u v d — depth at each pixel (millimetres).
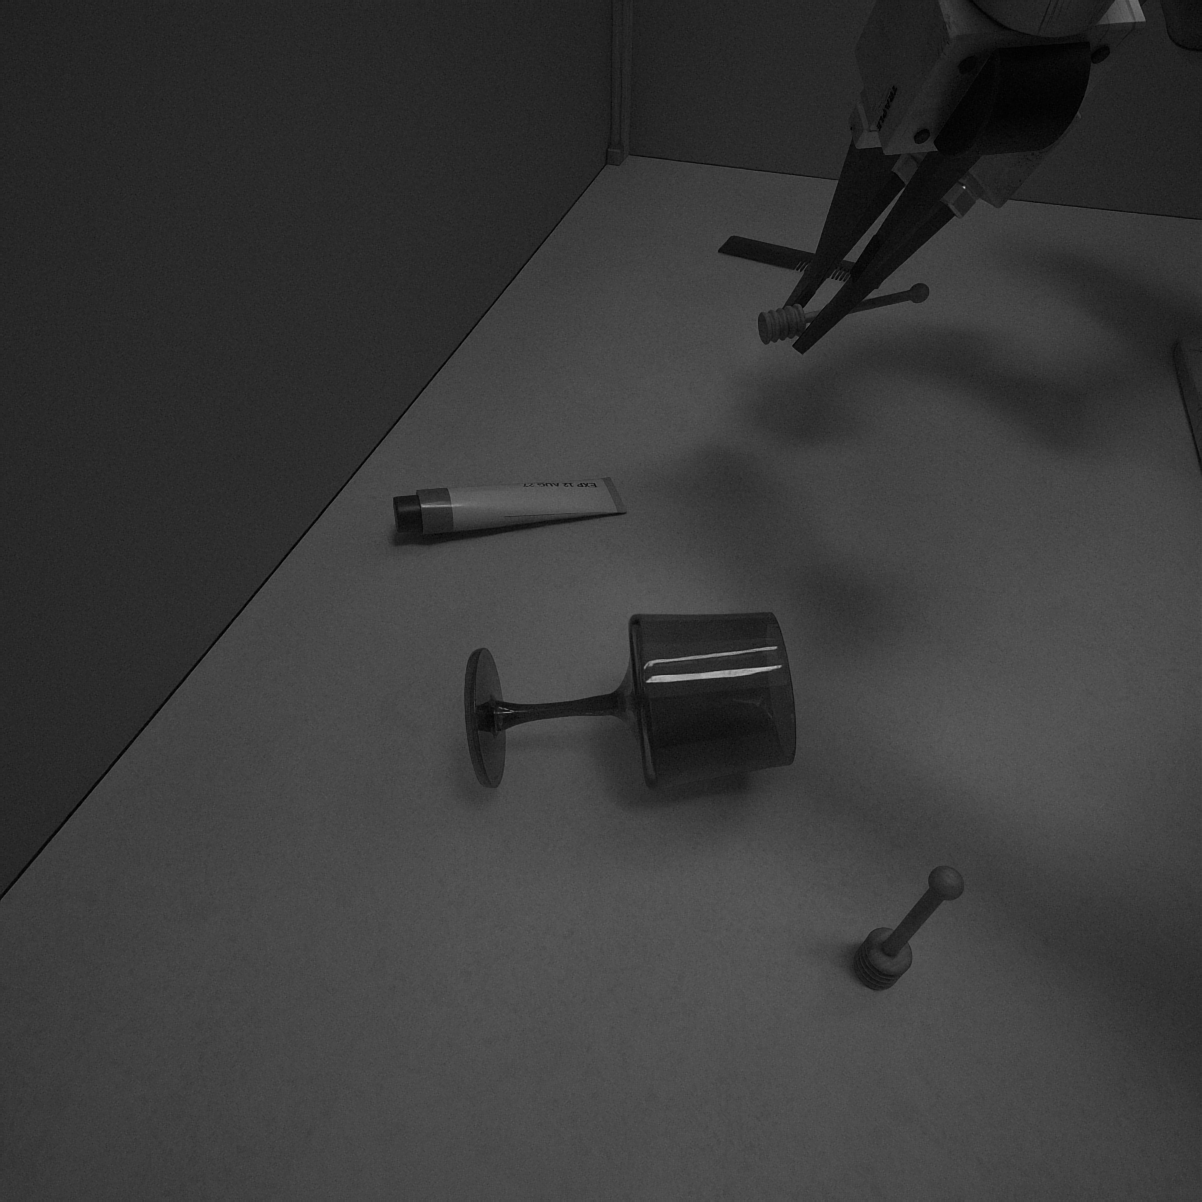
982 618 520
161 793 437
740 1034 358
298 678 487
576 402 679
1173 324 759
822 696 479
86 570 401
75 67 339
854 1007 366
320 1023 361
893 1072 349
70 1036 359
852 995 369
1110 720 468
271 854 413
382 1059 352
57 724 407
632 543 565
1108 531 574
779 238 882
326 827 423
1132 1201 321
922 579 542
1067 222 904
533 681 486
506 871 407
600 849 415
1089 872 408
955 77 305
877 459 628
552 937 386
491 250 758
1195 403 656
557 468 620
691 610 524
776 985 372
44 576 379
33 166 332
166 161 391
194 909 395
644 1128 335
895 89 324
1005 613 522
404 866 409
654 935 386
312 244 508
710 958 380
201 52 397
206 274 431
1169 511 587
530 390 690
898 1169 327
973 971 376
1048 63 299
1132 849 416
